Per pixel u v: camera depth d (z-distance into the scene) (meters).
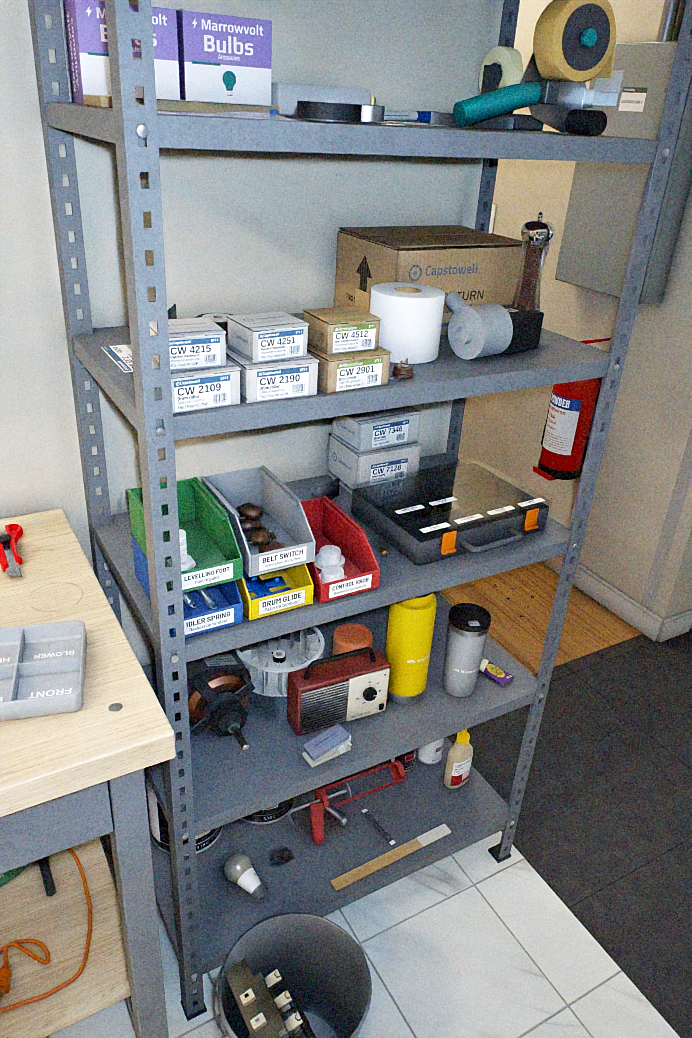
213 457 1.472
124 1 0.709
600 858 1.853
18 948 1.356
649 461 2.532
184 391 0.921
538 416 2.945
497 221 2.937
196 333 0.914
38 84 1.051
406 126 0.955
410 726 1.474
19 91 1.067
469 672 1.522
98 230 1.195
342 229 1.348
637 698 2.377
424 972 1.584
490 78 1.258
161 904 1.532
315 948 1.428
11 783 0.812
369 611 1.802
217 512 1.111
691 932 1.697
